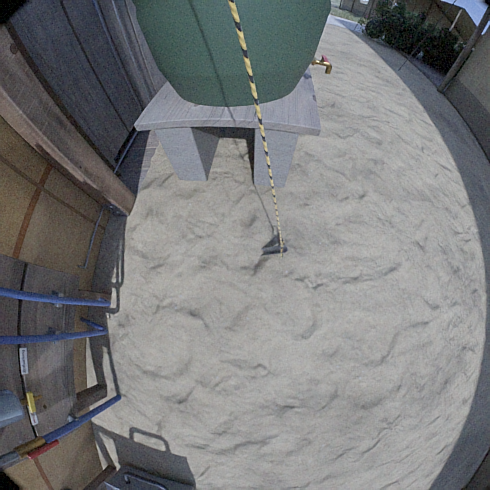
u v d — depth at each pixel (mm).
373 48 1626
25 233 312
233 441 484
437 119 1071
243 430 501
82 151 390
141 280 649
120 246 681
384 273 674
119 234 695
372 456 433
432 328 605
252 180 769
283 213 732
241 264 675
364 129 900
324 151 827
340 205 749
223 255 683
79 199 523
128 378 540
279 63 317
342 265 681
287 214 731
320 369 578
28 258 329
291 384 563
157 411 509
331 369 577
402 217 748
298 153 816
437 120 1064
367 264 683
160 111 455
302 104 468
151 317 613
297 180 775
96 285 634
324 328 619
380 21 1411
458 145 991
